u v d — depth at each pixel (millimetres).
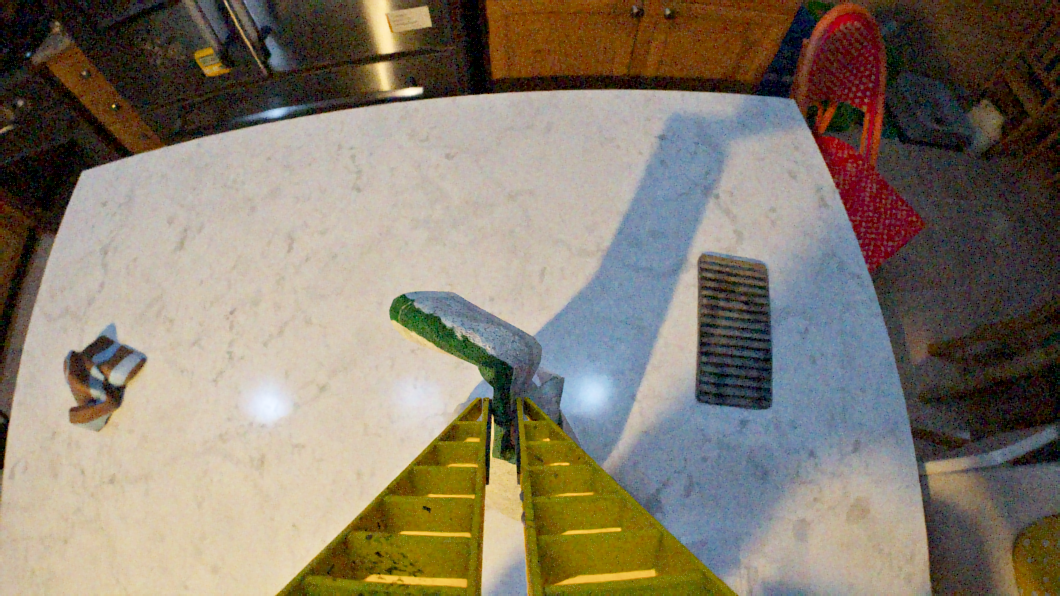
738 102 748
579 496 97
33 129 958
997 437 660
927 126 1594
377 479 520
